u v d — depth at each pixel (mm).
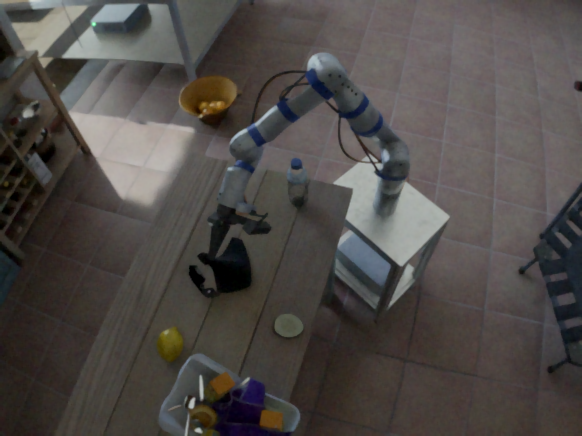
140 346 1220
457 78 2982
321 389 1949
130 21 3089
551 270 1898
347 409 1894
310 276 1310
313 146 2689
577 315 1773
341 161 2618
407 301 2147
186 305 1280
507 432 1769
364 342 2053
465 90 2913
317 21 3401
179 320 1256
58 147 2679
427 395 1900
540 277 2160
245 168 1234
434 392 1905
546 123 2737
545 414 1788
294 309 1259
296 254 1350
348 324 2104
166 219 1439
